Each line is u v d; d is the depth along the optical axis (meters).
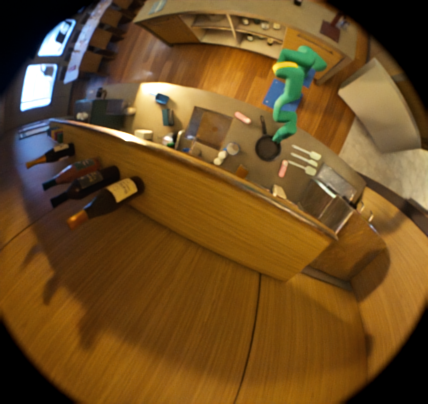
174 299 0.340
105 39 0.798
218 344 0.261
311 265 0.613
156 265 0.408
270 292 0.450
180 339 0.250
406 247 0.237
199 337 0.268
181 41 1.055
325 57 0.482
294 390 0.117
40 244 0.234
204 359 0.217
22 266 0.138
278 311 0.385
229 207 0.417
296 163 0.928
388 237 0.417
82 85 1.839
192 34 0.856
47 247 0.248
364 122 0.867
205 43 1.116
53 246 0.266
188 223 0.495
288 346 0.268
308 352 0.239
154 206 0.510
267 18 0.339
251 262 0.494
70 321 0.153
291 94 0.453
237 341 0.277
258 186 0.412
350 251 0.495
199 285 0.404
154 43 1.196
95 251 0.346
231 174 0.393
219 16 0.534
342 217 0.481
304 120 1.365
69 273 0.246
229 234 0.463
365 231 0.421
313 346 0.258
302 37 0.391
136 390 0.094
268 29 0.568
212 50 1.183
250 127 0.919
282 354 0.244
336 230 0.494
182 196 0.450
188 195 0.441
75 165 0.379
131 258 0.390
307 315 0.380
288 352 0.249
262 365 0.214
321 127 1.313
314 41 0.369
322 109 1.184
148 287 0.340
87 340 0.144
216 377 0.177
